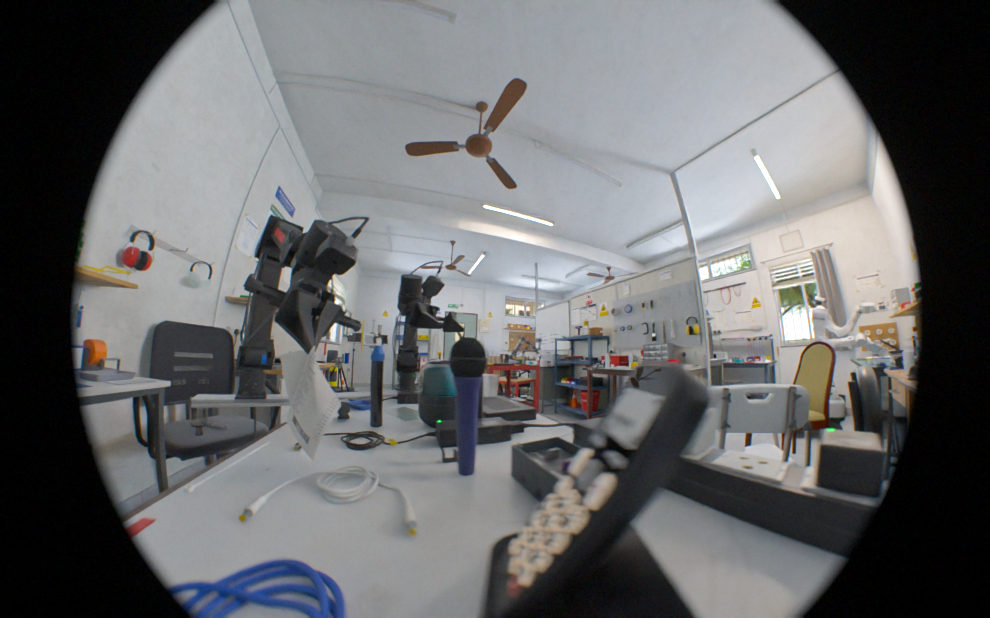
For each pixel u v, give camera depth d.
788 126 1.162
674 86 1.226
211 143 0.798
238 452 0.212
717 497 0.149
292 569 0.089
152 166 0.506
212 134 0.781
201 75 0.556
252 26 0.678
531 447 0.279
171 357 0.700
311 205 2.337
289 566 0.090
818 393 0.986
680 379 0.085
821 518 0.075
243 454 0.211
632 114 1.562
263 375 0.438
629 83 1.297
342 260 0.277
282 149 1.505
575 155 2.138
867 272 1.346
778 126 1.206
